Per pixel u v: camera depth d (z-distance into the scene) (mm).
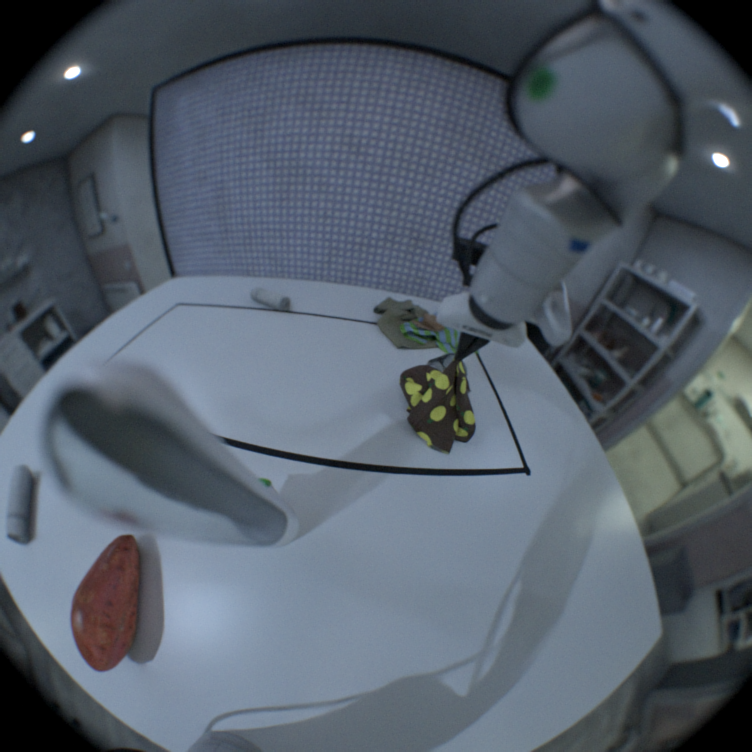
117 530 114
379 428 364
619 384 1262
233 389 354
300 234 683
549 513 277
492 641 130
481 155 455
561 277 116
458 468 331
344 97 323
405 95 322
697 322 517
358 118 386
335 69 239
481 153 450
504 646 122
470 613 163
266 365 419
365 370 467
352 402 395
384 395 424
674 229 538
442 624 153
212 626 96
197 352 401
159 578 106
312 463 293
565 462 367
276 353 453
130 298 1181
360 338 556
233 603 128
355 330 581
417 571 205
